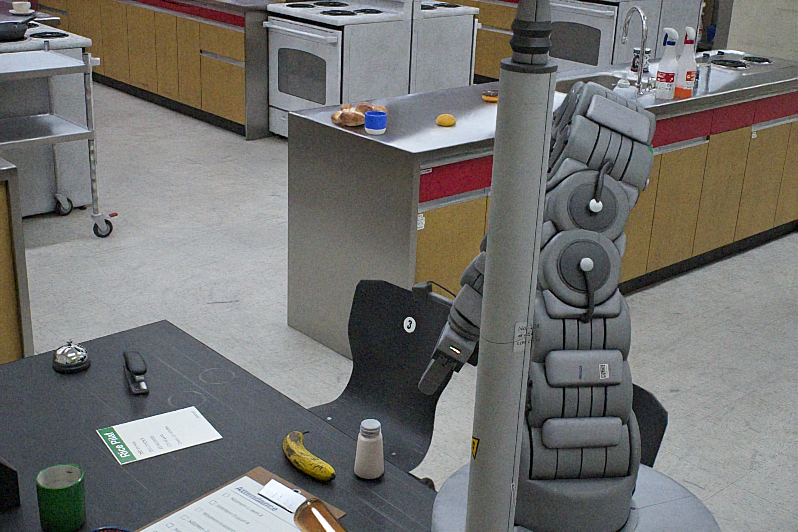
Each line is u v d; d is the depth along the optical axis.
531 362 1.187
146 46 8.032
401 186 3.692
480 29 9.241
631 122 1.244
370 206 3.845
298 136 4.086
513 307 1.023
